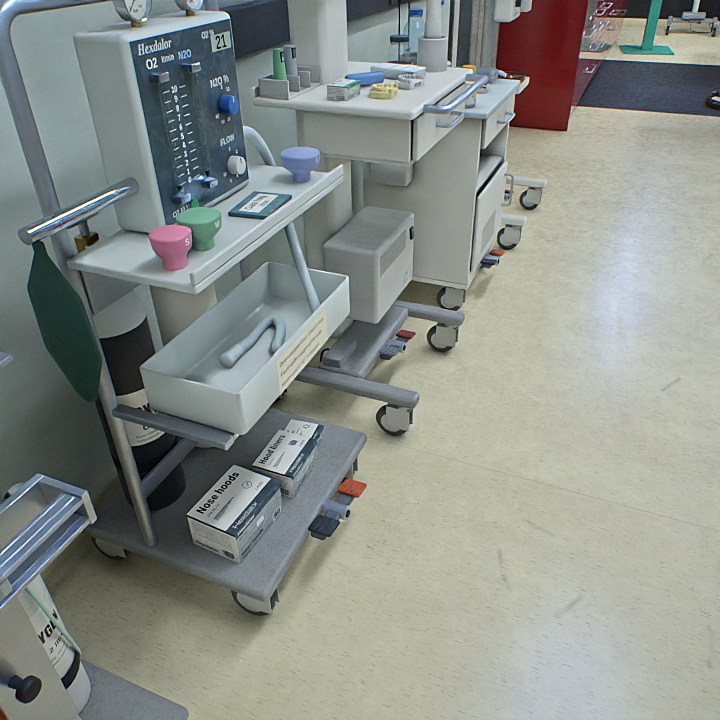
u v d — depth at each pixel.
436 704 1.218
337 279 1.369
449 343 2.156
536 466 1.737
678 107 4.879
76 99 1.249
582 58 4.335
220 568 1.300
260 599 1.256
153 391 1.106
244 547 1.305
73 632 1.355
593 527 1.562
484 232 2.310
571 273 2.664
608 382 2.042
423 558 1.495
